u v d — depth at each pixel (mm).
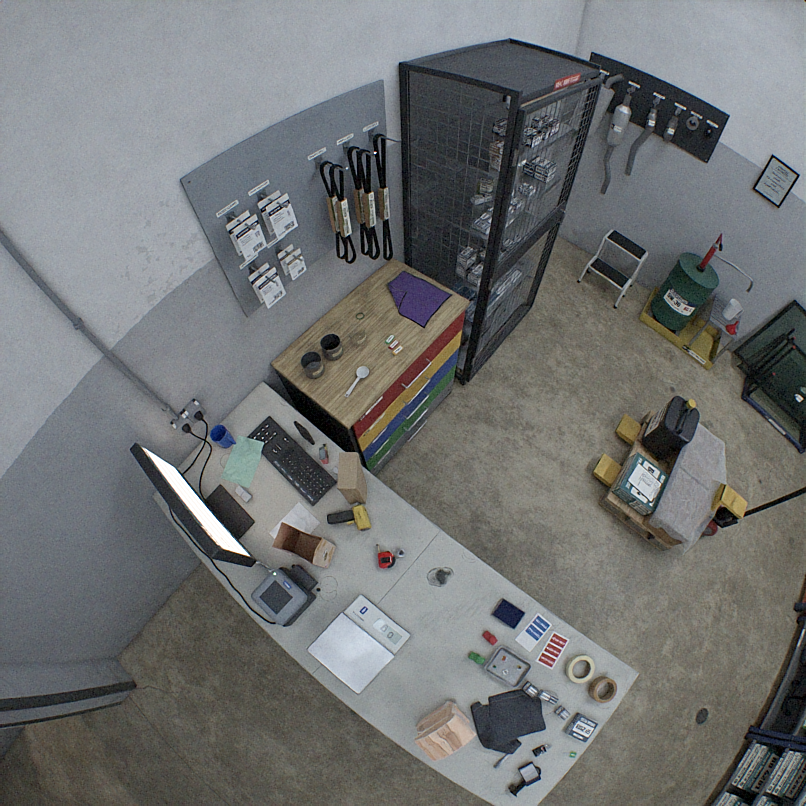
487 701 1192
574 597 2133
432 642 1304
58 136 527
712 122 1681
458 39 1234
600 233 3147
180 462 1623
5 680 963
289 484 1583
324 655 1222
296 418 1712
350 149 1248
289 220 1196
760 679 1676
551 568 2223
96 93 530
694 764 1487
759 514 2238
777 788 862
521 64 1219
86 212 716
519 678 1219
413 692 1220
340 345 1715
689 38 1320
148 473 1171
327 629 1264
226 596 2185
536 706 1164
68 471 1090
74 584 1344
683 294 2560
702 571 2114
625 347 2912
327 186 1284
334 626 1269
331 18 821
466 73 1121
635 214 2742
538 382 2785
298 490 1556
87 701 1433
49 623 1271
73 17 341
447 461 2551
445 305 1886
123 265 906
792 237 1781
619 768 1584
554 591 2159
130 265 926
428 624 1334
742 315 2573
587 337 2956
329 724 1843
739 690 1678
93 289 864
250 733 1795
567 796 1540
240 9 622
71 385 956
